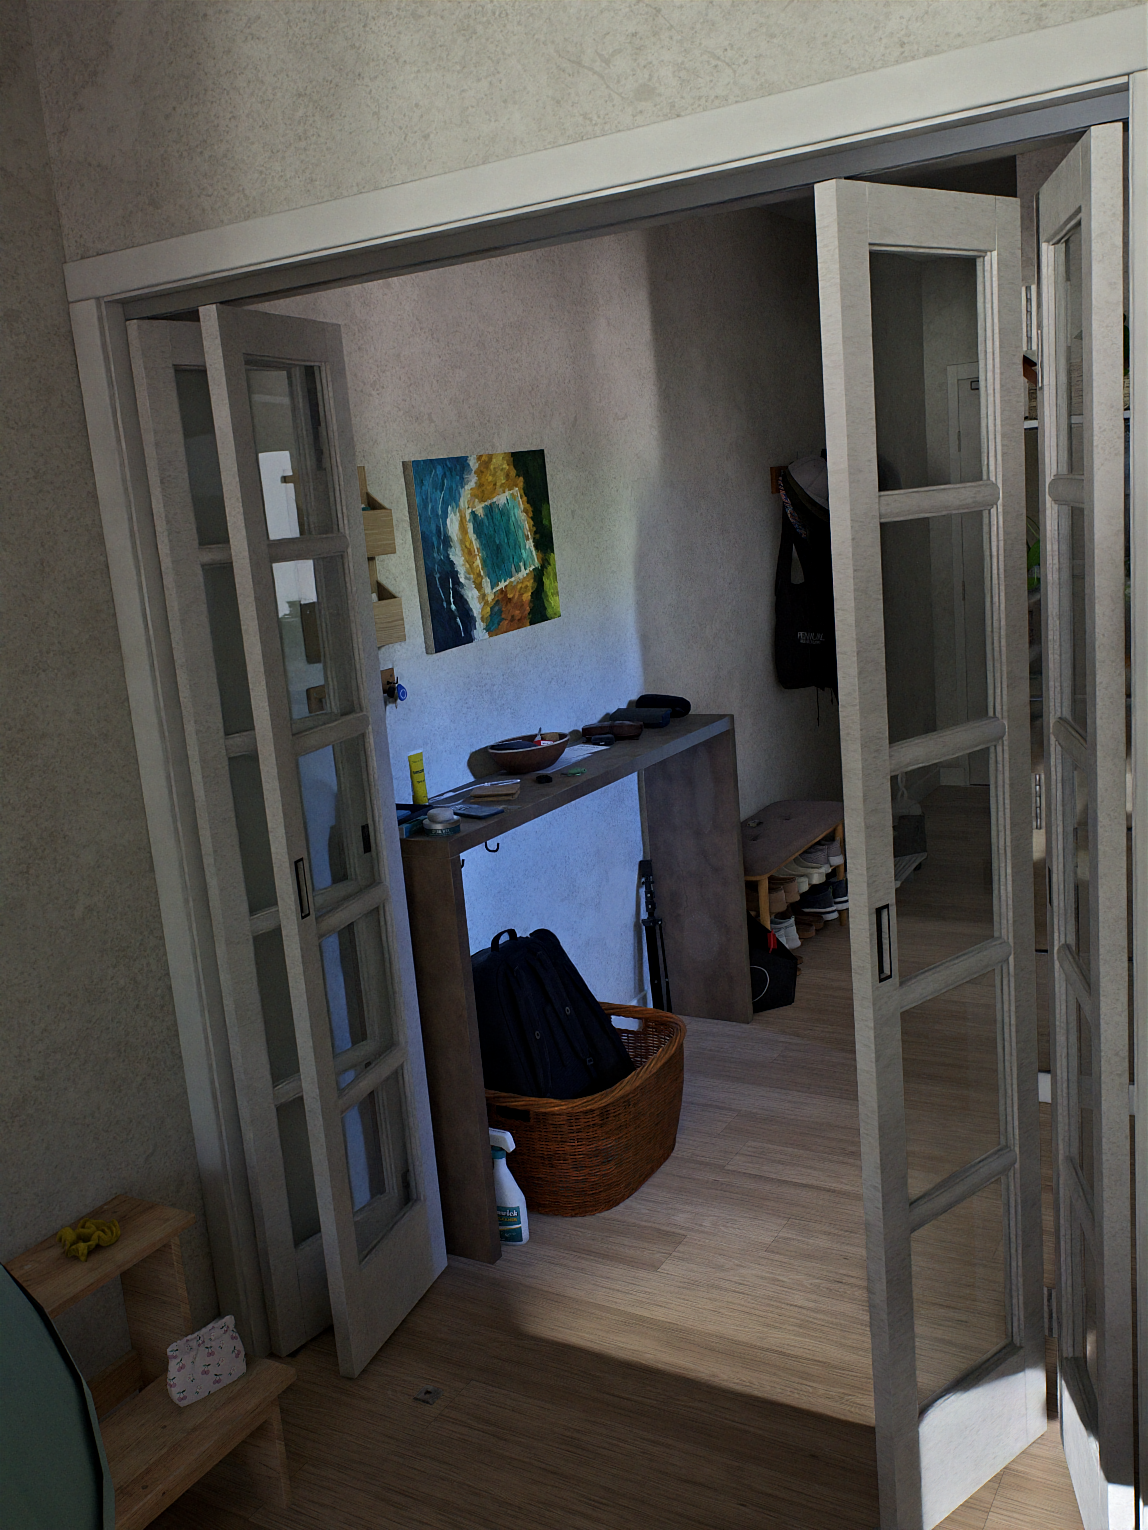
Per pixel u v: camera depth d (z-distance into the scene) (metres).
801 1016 4.326
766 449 5.158
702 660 4.719
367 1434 2.550
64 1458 0.178
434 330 3.351
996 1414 2.280
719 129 1.775
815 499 5.104
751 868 4.418
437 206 2.006
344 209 2.088
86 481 2.467
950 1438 2.200
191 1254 2.735
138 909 2.595
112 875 2.539
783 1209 3.199
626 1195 3.294
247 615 2.413
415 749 3.326
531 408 3.739
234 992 2.637
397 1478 2.428
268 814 2.487
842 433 1.815
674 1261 3.025
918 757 1.982
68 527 2.436
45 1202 2.431
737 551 4.951
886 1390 2.092
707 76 1.785
